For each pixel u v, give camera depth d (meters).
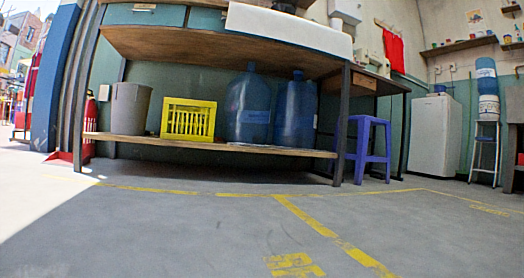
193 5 0.894
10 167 0.569
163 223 0.494
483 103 1.227
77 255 0.267
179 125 1.320
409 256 0.368
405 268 0.323
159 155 1.431
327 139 1.765
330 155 1.147
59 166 0.821
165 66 1.403
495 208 0.593
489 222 0.455
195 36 0.955
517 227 0.328
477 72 1.266
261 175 1.357
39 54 1.310
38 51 1.227
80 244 0.302
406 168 2.089
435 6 1.824
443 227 0.503
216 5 0.897
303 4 1.578
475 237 0.379
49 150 1.113
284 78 1.596
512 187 0.835
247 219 0.599
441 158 1.589
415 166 1.902
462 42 1.446
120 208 0.529
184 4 0.881
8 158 0.684
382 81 1.372
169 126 1.288
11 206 0.306
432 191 1.081
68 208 0.431
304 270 0.352
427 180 1.565
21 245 0.208
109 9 0.778
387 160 1.321
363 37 1.835
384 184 1.309
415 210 0.712
